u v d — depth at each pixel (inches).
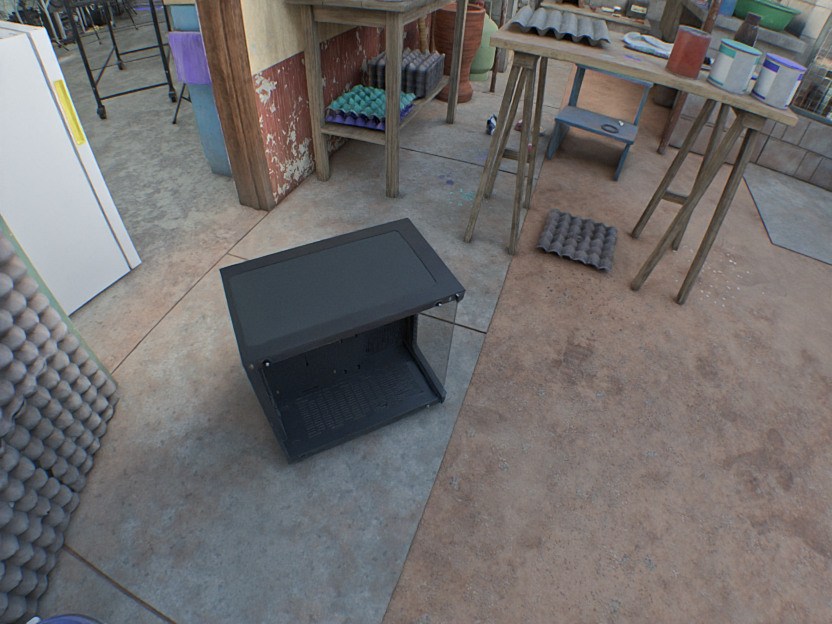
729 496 39.99
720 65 38.06
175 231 63.86
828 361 53.55
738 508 39.04
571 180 81.93
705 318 58.08
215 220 66.20
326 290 32.90
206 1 46.06
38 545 29.13
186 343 49.35
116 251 53.27
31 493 28.72
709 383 50.16
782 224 78.19
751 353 53.93
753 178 91.50
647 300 59.85
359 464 40.96
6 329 26.86
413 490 39.53
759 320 58.53
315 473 39.98
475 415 45.85
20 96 34.79
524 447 43.53
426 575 34.57
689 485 40.92
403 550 35.67
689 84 39.25
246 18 48.93
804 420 46.56
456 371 49.28
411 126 93.29
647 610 32.63
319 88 63.85
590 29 44.04
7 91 33.52
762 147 94.38
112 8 193.37
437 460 41.77
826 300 63.09
